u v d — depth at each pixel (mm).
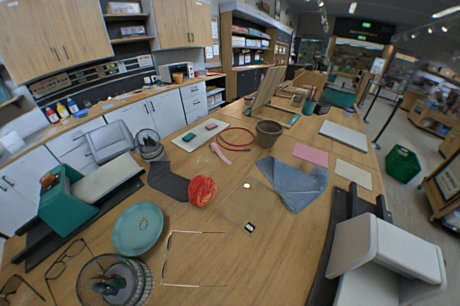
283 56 4805
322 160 464
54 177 256
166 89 1543
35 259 176
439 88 2731
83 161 1074
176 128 1912
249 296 190
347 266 154
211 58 2570
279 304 173
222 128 673
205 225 311
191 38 1748
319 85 2550
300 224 294
